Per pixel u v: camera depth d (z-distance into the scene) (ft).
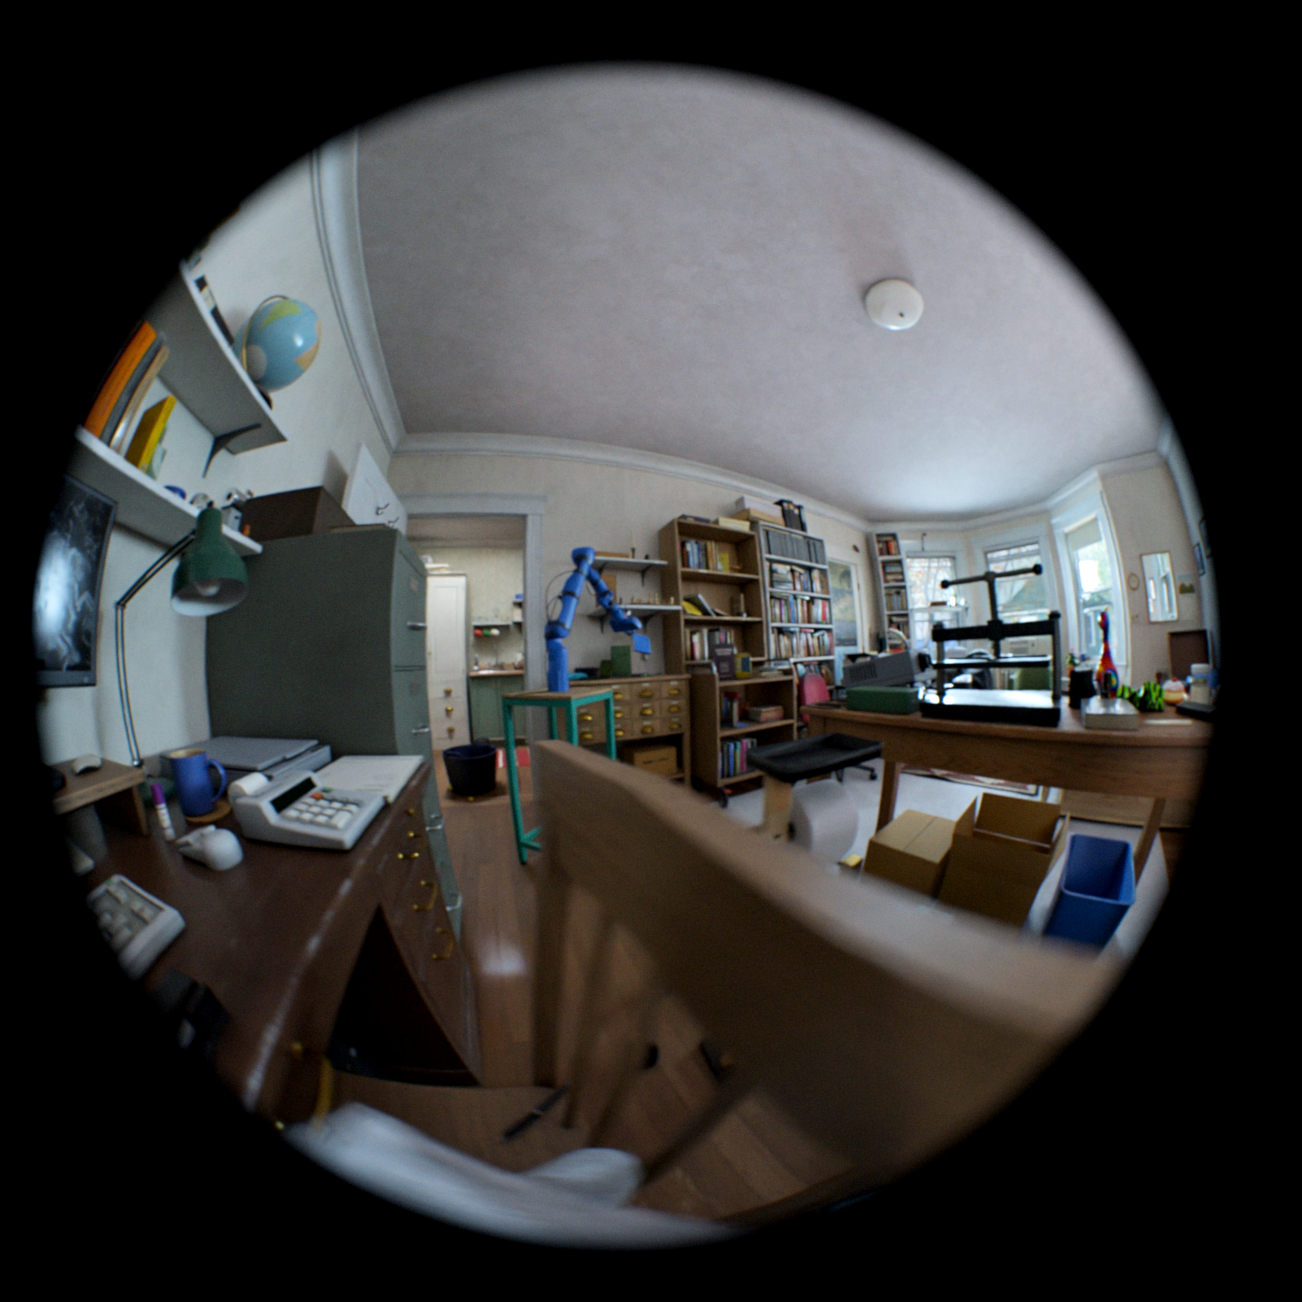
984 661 1.572
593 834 0.597
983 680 7.954
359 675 2.225
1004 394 3.058
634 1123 0.863
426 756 3.214
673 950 0.352
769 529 8.999
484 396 5.595
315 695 2.070
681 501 9.127
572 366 5.108
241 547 1.584
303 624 2.040
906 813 3.478
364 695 2.235
